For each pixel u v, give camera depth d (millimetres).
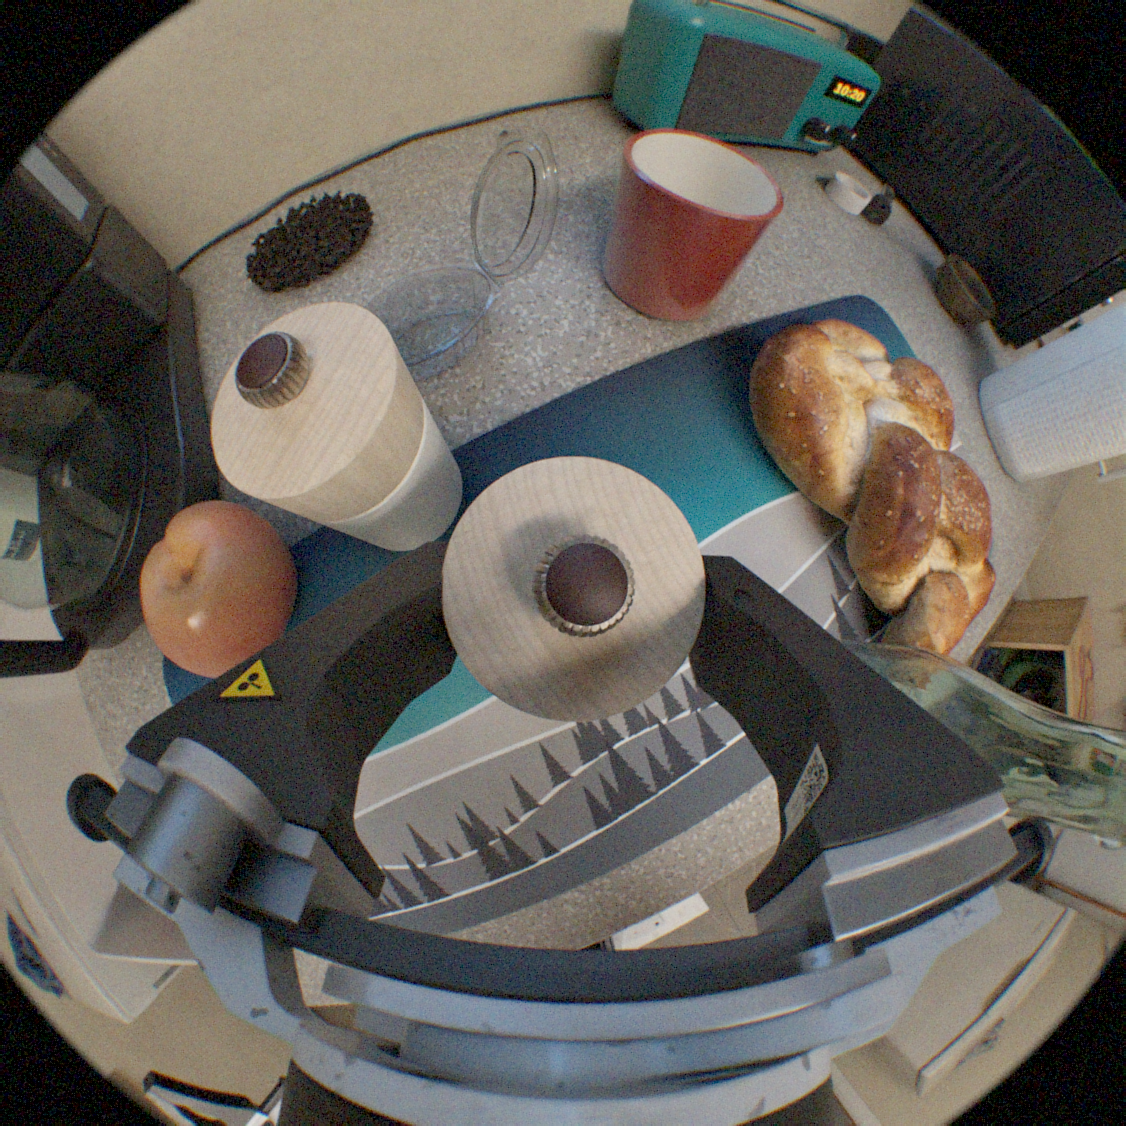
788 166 256
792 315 232
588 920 203
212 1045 433
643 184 138
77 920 201
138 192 122
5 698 277
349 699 73
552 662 92
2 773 209
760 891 50
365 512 130
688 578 96
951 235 233
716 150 146
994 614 233
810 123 196
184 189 155
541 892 200
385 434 102
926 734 51
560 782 205
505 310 225
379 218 227
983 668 1114
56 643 107
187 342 195
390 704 86
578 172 238
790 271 241
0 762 214
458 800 202
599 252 232
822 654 72
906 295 250
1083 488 703
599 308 228
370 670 78
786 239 244
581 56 197
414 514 159
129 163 91
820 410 172
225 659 143
